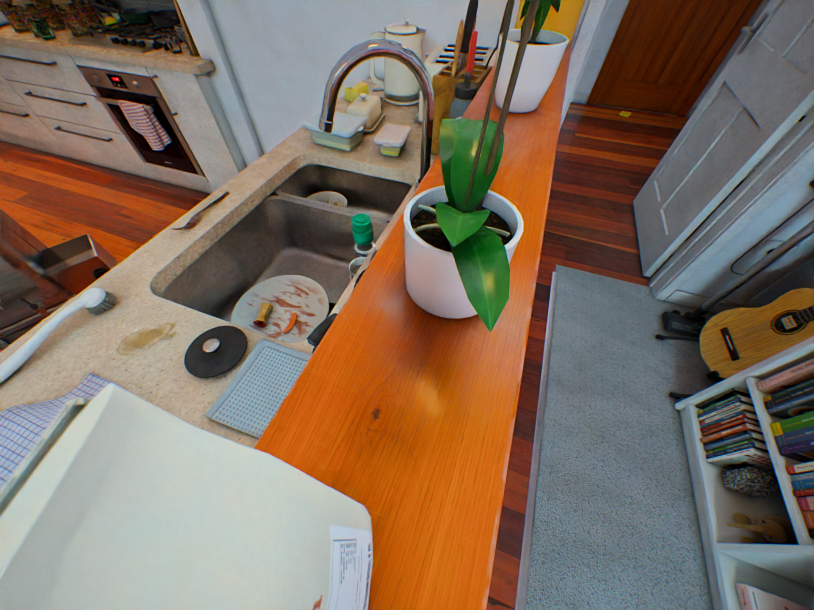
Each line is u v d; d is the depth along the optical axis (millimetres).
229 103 1773
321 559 83
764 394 1051
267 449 248
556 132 597
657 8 2845
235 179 898
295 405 270
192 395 501
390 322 324
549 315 1699
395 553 208
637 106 3401
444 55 1027
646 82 3235
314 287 927
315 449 248
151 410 63
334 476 236
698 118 1792
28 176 2580
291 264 1019
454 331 317
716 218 1439
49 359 540
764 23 1461
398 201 1026
